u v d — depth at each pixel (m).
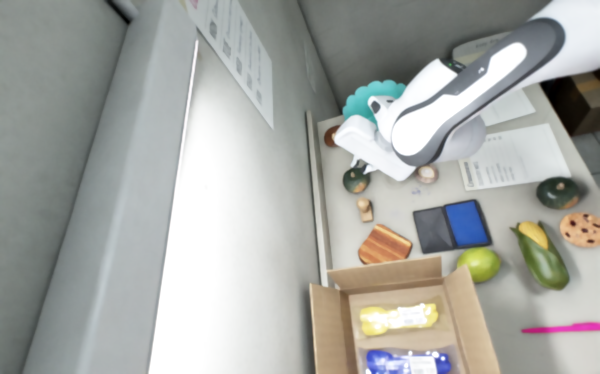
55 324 0.170
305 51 1.198
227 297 0.363
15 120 0.192
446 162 0.796
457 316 0.556
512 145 0.747
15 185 0.184
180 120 0.268
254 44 0.645
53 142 0.211
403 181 0.820
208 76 0.434
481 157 0.764
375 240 0.772
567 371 0.554
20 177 0.187
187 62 0.298
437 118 0.456
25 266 0.180
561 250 0.629
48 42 0.223
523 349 0.589
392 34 1.462
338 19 1.382
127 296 0.182
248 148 0.509
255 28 0.681
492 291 0.646
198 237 0.336
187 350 0.286
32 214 0.189
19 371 0.167
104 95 0.259
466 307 0.514
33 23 0.215
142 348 0.184
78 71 0.241
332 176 0.912
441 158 0.507
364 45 1.508
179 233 0.309
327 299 0.619
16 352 0.168
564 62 0.364
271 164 0.594
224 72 0.486
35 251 0.187
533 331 0.588
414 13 1.373
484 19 1.414
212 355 0.317
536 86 0.787
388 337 0.681
